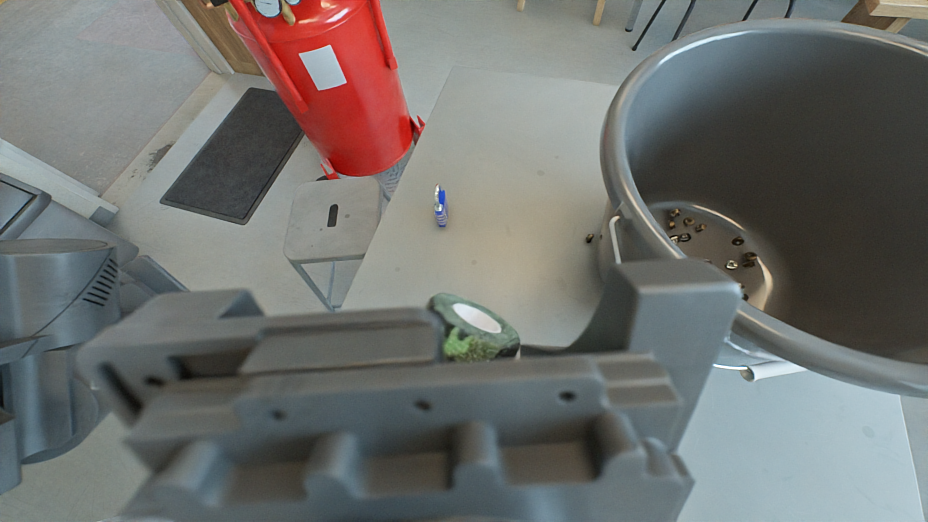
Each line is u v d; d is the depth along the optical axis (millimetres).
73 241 209
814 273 411
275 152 1654
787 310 425
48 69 2143
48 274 177
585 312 464
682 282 61
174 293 68
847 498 357
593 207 535
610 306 71
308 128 1124
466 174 584
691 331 65
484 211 548
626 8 1919
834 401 395
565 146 592
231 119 1784
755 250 475
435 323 57
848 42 321
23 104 2006
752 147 425
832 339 336
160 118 1846
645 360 55
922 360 244
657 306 62
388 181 1526
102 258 197
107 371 58
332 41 866
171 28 2230
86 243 208
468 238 529
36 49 2257
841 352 200
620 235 331
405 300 494
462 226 540
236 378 56
